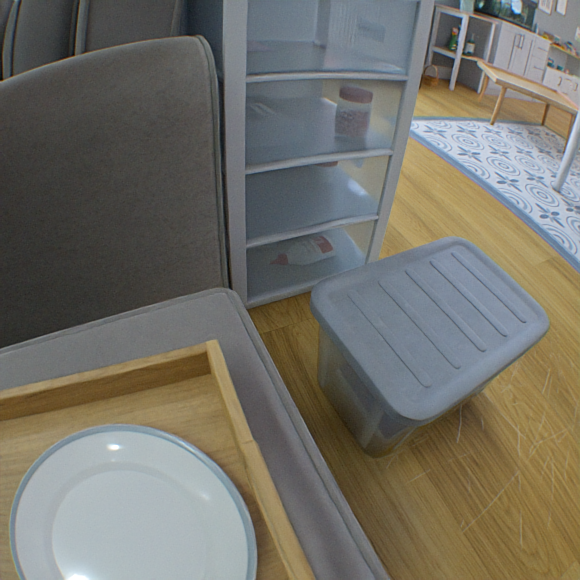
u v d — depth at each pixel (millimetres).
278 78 549
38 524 180
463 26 2312
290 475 249
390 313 605
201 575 182
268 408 285
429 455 680
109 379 253
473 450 685
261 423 276
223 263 658
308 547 212
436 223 1235
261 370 312
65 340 311
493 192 1452
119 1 389
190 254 610
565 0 2658
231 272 802
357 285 644
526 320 609
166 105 429
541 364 842
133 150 449
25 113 352
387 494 624
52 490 200
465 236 1199
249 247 777
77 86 371
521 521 565
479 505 600
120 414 260
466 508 598
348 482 641
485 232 1229
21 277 485
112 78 386
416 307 617
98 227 499
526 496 603
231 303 364
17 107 345
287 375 798
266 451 260
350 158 724
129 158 454
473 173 1558
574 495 587
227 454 248
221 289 379
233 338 330
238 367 309
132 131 431
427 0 518
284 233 805
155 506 211
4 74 460
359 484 638
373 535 568
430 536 563
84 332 321
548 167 1798
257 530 211
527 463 656
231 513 207
